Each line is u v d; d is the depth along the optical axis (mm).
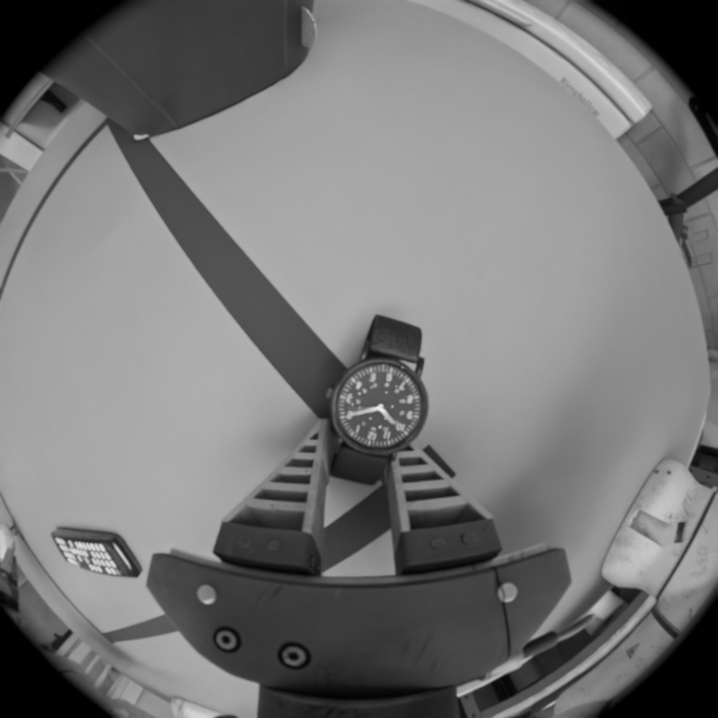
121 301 138
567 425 155
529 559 51
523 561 51
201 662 143
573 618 170
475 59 148
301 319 145
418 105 146
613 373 158
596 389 156
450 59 146
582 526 160
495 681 359
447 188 148
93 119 123
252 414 145
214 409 143
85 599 132
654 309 162
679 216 290
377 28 141
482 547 62
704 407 182
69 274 133
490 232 150
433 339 149
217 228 141
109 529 138
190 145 138
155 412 141
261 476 145
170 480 142
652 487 149
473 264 149
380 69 144
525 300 152
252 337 144
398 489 87
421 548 65
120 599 138
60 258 131
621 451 161
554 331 153
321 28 138
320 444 111
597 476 159
